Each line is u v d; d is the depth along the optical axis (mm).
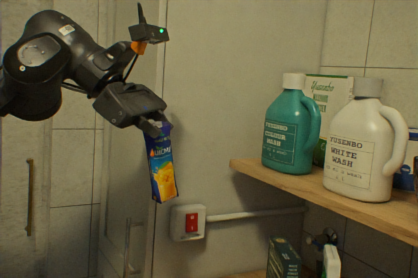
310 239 1233
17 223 1439
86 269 1512
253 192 1264
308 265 1359
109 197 1431
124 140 1300
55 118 1383
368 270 1164
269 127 1075
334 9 1259
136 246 1215
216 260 1240
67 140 1411
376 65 1134
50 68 799
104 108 784
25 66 781
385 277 1120
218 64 1143
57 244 1451
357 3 1188
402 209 820
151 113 903
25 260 1471
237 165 1133
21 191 1428
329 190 914
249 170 1086
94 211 1491
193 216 1132
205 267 1226
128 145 1270
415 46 1042
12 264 1454
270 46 1211
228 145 1198
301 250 1386
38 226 1472
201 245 1208
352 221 1206
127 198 1279
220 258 1246
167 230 1150
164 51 1073
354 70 1196
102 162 1469
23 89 805
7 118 1375
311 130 994
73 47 841
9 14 1334
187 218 1125
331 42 1268
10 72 784
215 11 1114
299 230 1373
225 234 1241
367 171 832
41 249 1489
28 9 1355
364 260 1175
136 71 1207
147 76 1116
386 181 841
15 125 1388
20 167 1415
